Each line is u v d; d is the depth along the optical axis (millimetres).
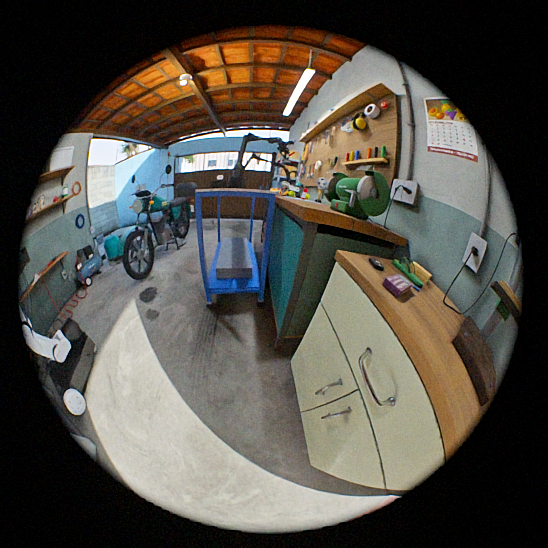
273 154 3027
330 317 428
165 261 1720
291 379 763
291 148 2550
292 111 1665
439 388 61
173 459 194
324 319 465
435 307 212
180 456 230
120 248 886
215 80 539
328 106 812
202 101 880
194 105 1038
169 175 2945
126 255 967
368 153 558
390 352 187
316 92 848
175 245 2195
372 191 400
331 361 384
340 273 389
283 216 819
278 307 873
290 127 2483
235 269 1167
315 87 766
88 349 371
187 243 2300
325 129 1007
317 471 242
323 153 1181
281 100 1230
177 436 332
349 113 562
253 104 1412
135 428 240
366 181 381
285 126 2492
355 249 537
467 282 177
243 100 1179
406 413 94
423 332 148
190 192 2081
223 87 717
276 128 2560
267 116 1917
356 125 513
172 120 1287
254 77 611
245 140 681
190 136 2328
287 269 702
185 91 582
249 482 188
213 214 3855
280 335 819
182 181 3109
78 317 550
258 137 698
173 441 295
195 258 1872
